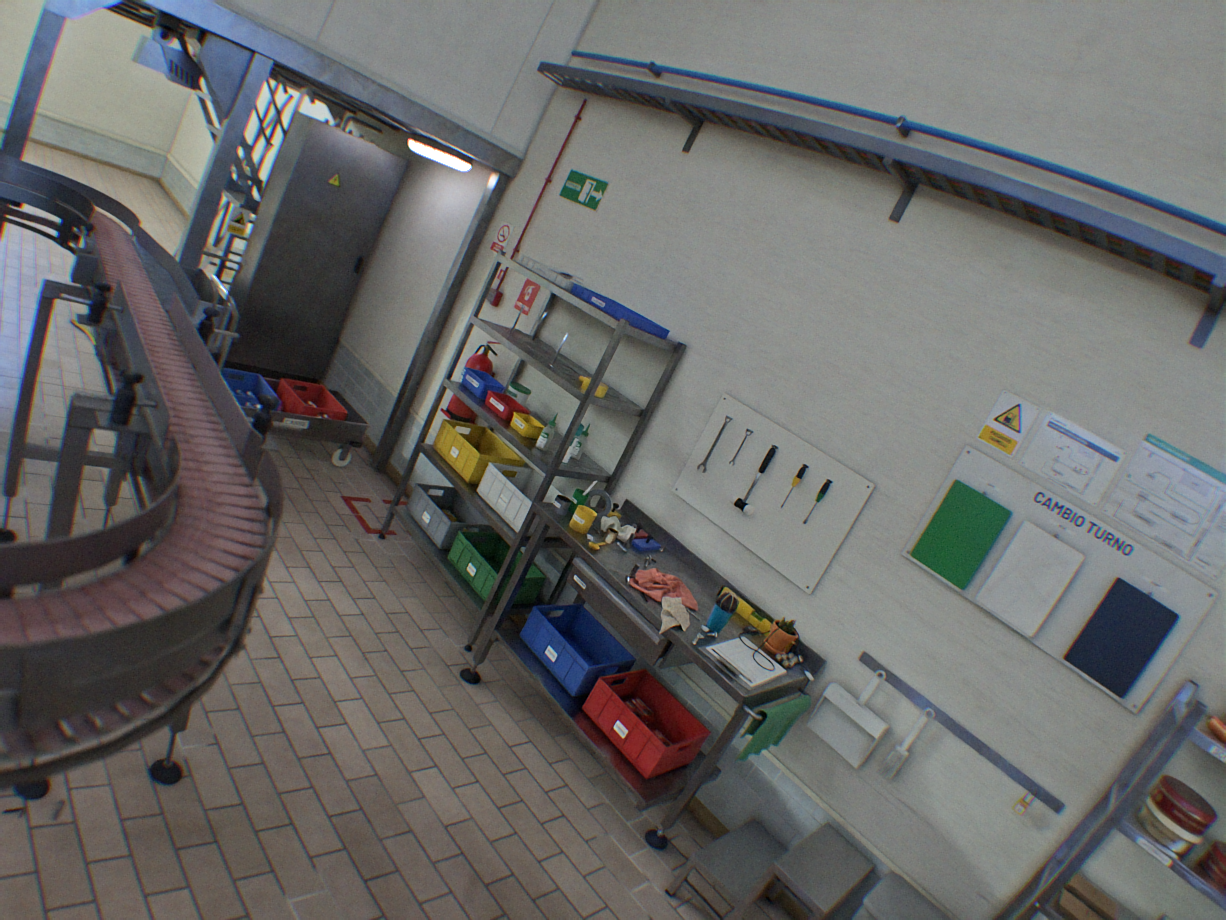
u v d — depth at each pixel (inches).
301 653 107.00
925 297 100.96
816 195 114.38
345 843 79.17
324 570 131.21
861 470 104.68
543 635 116.66
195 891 63.16
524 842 93.28
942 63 101.76
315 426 163.02
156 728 34.07
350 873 75.55
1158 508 78.14
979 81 97.74
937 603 95.07
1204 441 75.37
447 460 144.00
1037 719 84.33
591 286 145.46
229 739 84.39
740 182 124.51
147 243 92.53
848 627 103.00
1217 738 61.64
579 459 135.00
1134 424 81.10
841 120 112.60
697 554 121.64
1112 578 80.49
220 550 41.86
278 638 107.36
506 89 153.54
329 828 80.02
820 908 81.04
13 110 94.62
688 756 106.93
